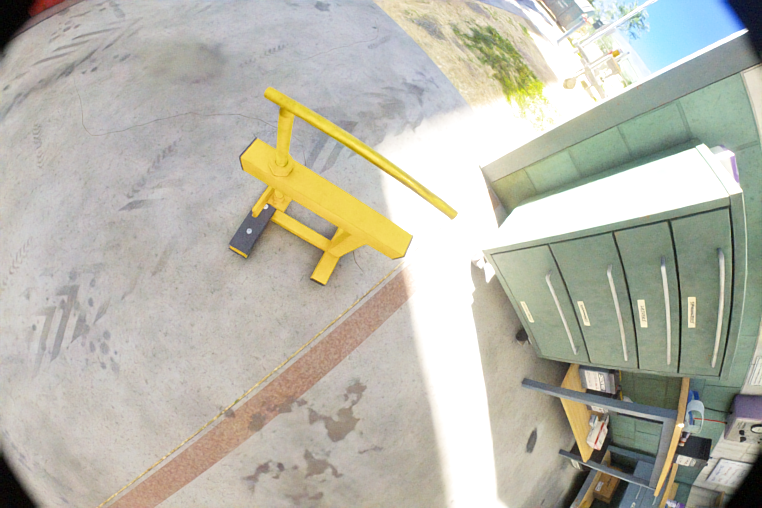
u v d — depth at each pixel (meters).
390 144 0.931
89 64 0.416
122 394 0.418
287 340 0.670
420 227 0.927
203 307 0.582
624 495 0.894
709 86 0.244
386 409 0.759
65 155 0.397
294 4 0.847
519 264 0.763
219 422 0.534
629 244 0.425
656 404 0.860
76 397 0.336
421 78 1.094
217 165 0.647
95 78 0.437
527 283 0.780
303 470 0.601
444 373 0.879
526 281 0.779
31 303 0.307
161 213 0.557
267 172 0.380
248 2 0.741
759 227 0.253
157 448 0.426
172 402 0.486
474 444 0.897
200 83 0.636
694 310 0.322
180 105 0.601
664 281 0.353
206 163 0.632
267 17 0.776
